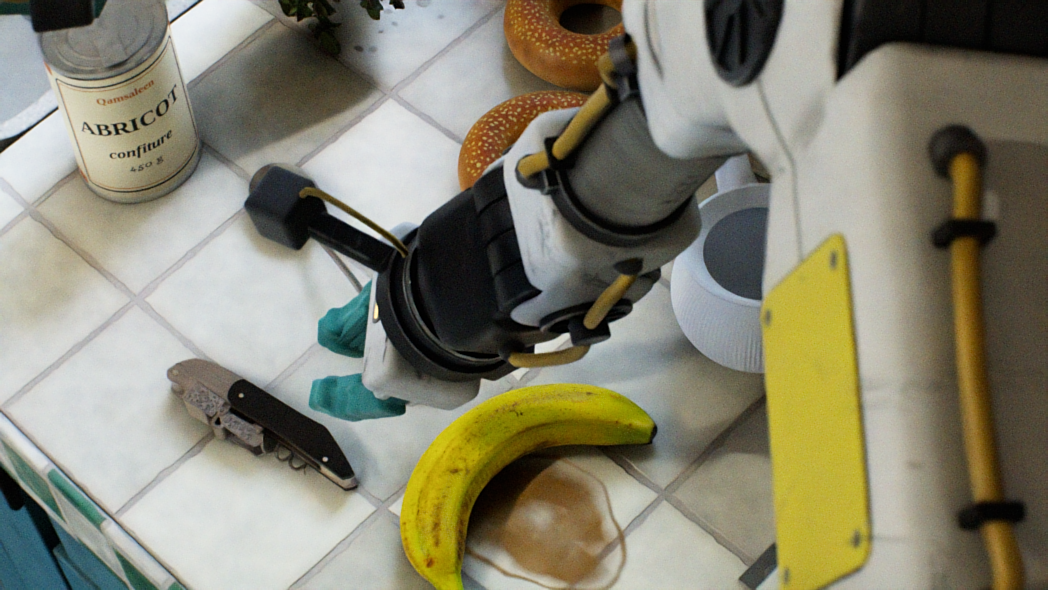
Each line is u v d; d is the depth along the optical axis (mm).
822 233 441
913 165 426
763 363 1006
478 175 1093
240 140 1163
